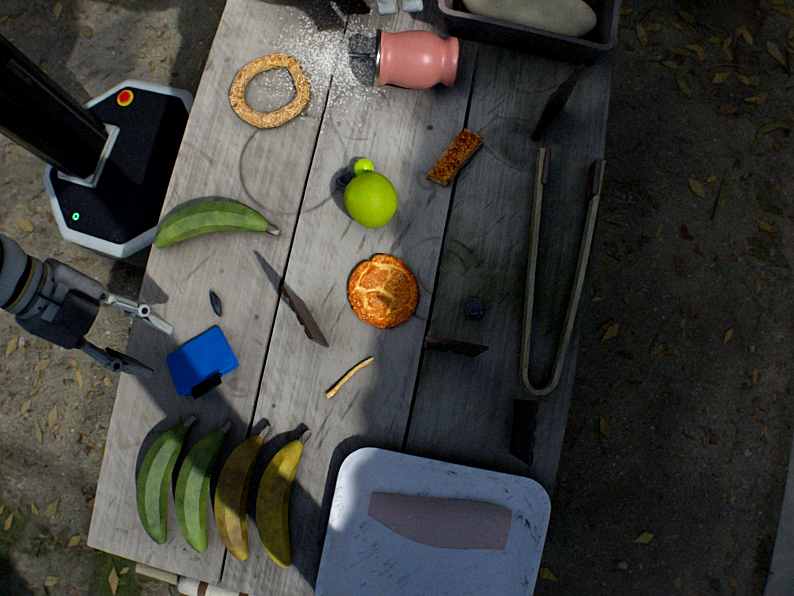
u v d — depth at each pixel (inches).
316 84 31.63
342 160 30.82
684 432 58.72
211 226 29.54
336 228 30.27
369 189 27.69
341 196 30.51
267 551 26.92
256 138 31.36
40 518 61.74
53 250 66.65
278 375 29.32
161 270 30.56
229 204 29.48
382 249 29.94
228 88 31.97
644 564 56.87
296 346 29.48
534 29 28.30
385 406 28.74
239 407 29.16
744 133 63.31
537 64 30.99
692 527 57.07
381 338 29.26
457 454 28.14
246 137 31.41
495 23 28.49
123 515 28.67
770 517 56.50
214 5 70.42
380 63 28.45
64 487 62.14
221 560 28.09
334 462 28.47
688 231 61.99
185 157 31.49
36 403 63.87
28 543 61.37
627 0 66.91
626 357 60.39
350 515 27.74
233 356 29.41
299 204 30.85
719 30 65.47
